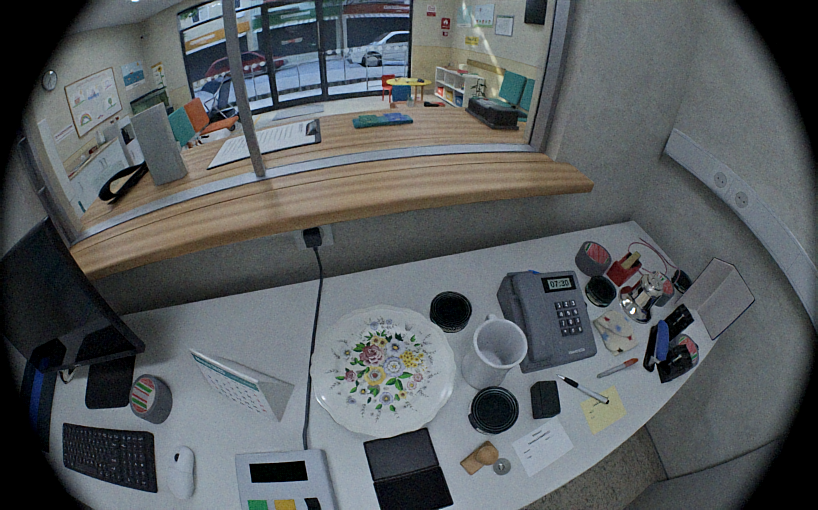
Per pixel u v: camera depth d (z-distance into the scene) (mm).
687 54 388
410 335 525
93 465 179
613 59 418
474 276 652
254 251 562
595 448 357
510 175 532
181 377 419
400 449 381
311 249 609
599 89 478
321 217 430
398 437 395
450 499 317
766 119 223
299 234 559
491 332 448
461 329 543
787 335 228
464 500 319
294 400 430
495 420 393
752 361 364
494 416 398
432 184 488
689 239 655
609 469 805
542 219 764
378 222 611
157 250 357
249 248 552
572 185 536
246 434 370
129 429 298
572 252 724
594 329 544
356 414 408
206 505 252
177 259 499
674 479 549
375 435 379
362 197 453
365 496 322
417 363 489
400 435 397
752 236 386
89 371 338
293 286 613
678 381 418
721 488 235
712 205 533
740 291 385
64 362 232
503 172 539
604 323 520
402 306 587
